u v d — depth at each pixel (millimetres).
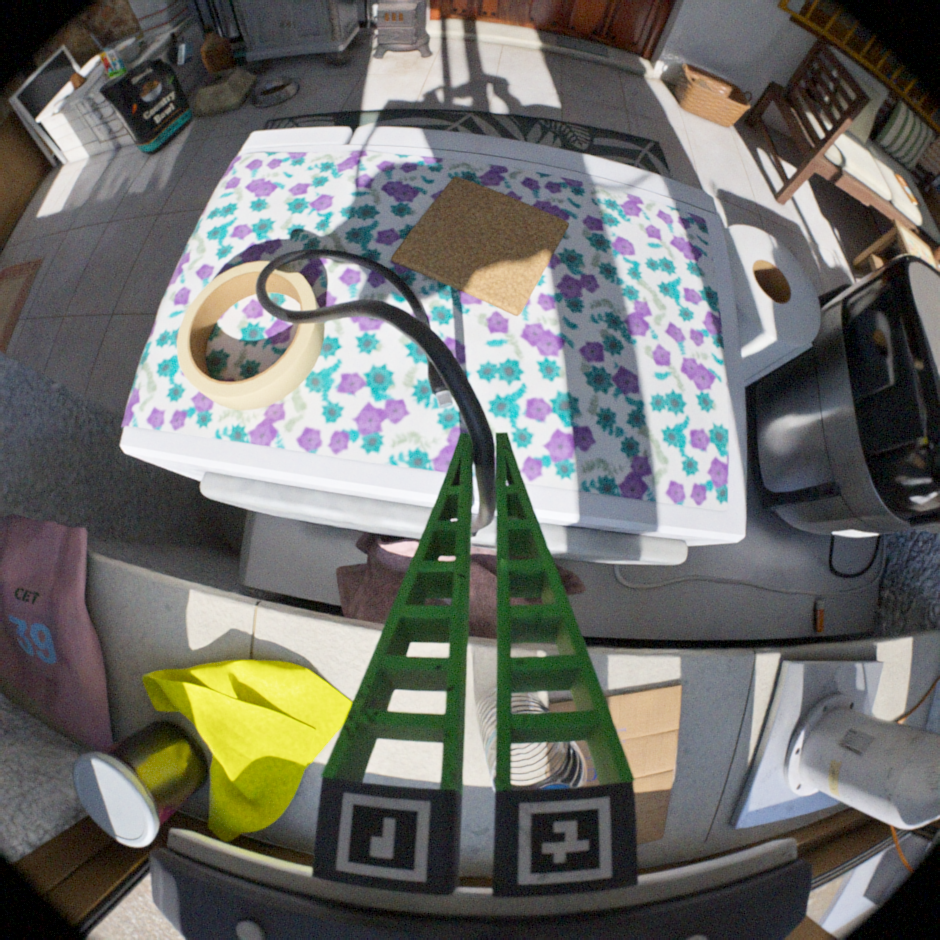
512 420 279
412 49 1618
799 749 331
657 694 356
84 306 1348
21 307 1329
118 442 690
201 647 344
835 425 374
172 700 318
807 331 356
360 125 1554
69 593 311
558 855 60
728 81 1590
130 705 326
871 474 330
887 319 289
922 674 373
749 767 348
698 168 1639
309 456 269
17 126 1044
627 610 523
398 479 270
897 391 282
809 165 1335
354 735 81
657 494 276
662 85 1780
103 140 1436
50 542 325
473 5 1614
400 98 1606
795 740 334
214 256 288
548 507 272
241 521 1004
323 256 278
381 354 282
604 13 1524
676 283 307
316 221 297
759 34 1202
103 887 153
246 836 309
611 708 352
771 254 370
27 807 168
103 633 336
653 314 300
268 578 505
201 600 352
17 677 303
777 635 526
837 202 1740
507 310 287
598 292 300
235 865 61
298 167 309
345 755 78
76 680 290
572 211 313
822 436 396
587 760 342
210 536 1130
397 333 285
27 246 1396
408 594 105
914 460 271
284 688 337
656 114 1704
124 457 717
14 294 1340
